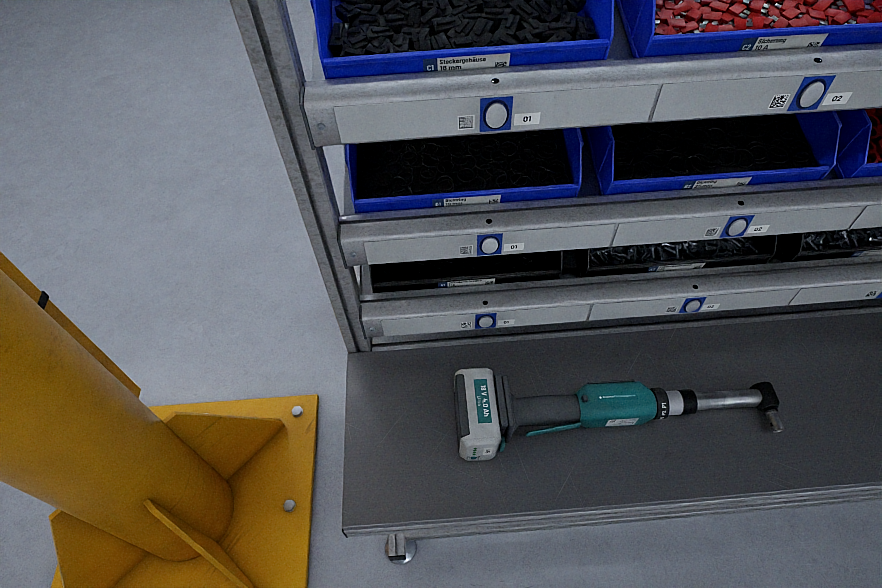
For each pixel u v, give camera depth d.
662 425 0.884
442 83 0.558
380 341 1.014
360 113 0.559
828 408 0.890
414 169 0.774
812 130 0.770
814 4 0.617
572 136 0.748
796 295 0.881
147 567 1.436
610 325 1.017
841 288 0.874
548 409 0.848
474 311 0.861
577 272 0.931
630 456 0.858
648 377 0.933
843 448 0.852
